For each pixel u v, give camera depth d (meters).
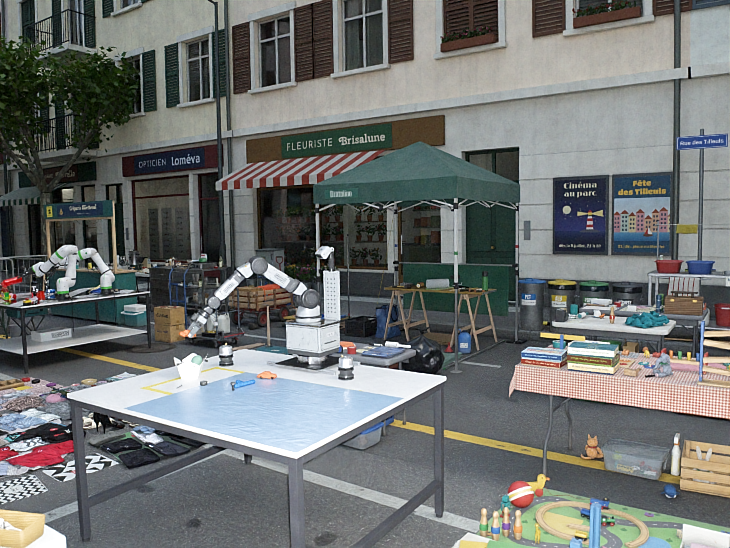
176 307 8.679
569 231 10.404
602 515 3.202
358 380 3.248
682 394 3.252
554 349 3.837
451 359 7.161
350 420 2.579
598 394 3.509
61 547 2.130
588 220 10.208
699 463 3.524
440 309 8.865
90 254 7.671
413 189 6.758
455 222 6.521
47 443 4.509
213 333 8.201
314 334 3.471
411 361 6.415
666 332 5.010
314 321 3.555
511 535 3.114
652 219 9.635
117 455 4.310
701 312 5.723
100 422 4.991
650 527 3.146
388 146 12.282
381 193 7.003
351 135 12.775
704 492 3.525
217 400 2.902
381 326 8.683
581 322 5.485
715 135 8.752
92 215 10.364
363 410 2.716
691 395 3.227
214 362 3.728
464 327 8.140
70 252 7.243
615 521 3.226
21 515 2.169
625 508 3.371
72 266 7.390
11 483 3.824
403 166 7.295
